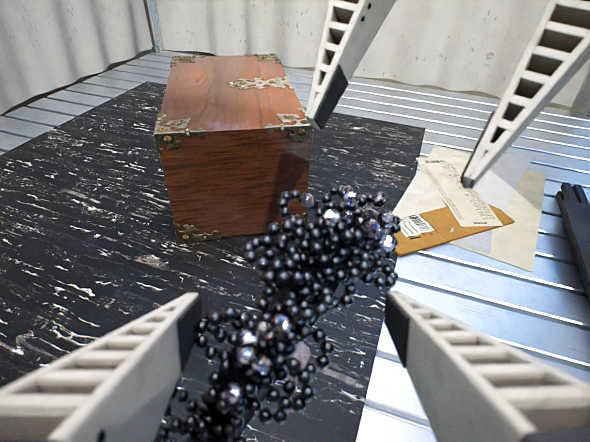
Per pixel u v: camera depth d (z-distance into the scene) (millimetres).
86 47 1018
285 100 513
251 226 533
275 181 494
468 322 438
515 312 452
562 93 984
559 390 68
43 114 843
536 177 697
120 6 1092
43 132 775
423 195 637
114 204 590
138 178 649
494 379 76
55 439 55
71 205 585
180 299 128
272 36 1148
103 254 504
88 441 61
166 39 1243
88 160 691
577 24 136
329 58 174
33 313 426
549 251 539
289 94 531
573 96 972
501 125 136
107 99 919
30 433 66
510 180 684
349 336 418
